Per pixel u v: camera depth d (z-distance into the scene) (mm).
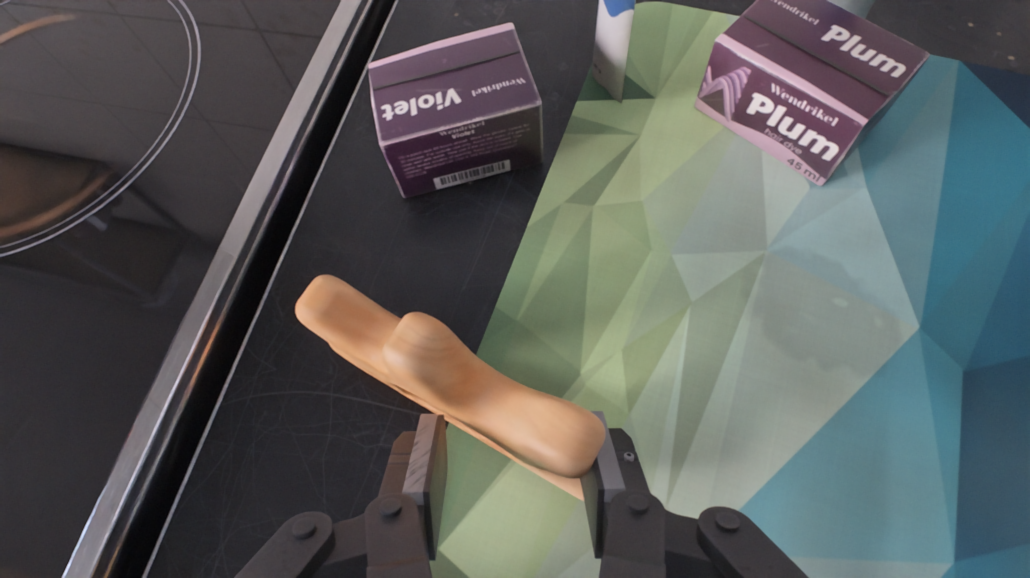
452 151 236
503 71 231
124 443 211
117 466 206
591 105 266
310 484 213
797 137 227
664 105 262
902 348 208
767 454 199
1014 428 194
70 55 298
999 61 258
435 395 154
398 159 232
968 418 196
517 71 230
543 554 193
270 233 256
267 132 263
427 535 143
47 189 263
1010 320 208
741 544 118
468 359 158
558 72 279
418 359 143
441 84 232
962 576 178
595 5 295
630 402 211
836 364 208
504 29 240
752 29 223
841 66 213
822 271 223
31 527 201
